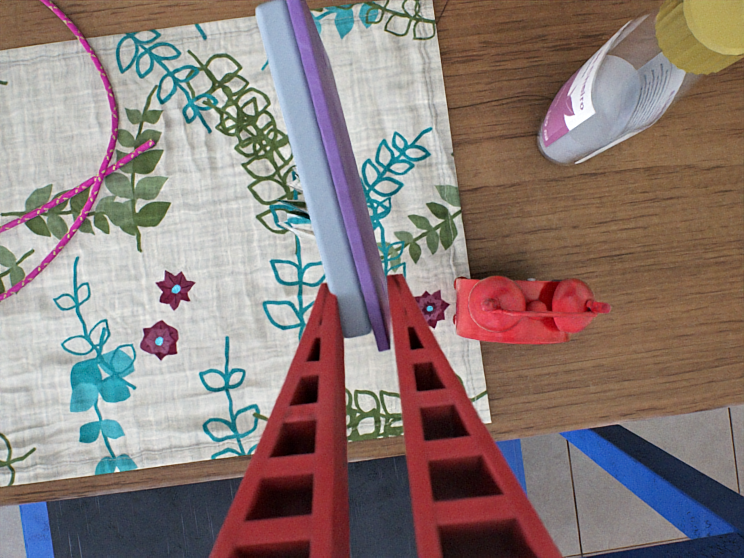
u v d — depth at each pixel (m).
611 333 0.287
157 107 0.284
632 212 0.288
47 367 0.281
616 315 0.287
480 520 0.070
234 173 0.284
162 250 0.283
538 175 0.288
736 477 1.142
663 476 0.399
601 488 1.137
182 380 0.282
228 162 0.284
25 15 0.285
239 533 0.073
